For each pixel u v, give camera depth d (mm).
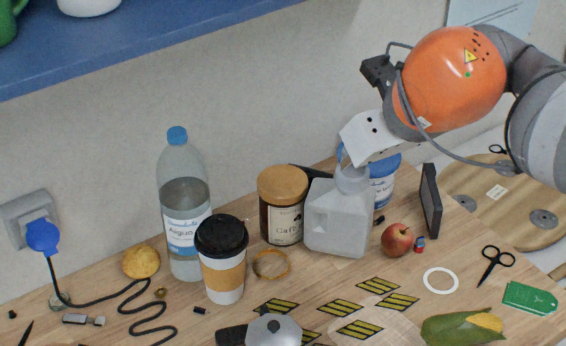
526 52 940
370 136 1082
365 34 1476
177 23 843
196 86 1301
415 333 1265
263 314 1126
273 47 1354
